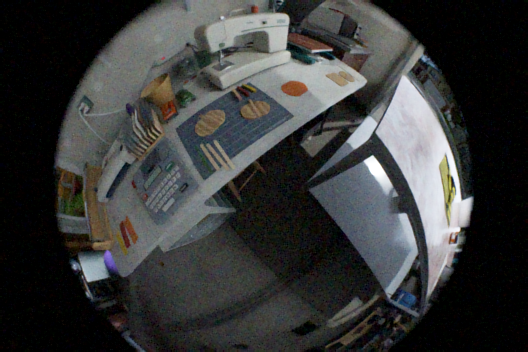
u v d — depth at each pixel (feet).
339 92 1.400
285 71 1.480
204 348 1.931
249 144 1.196
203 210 1.658
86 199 0.661
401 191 0.679
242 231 3.336
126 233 0.992
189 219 1.629
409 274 2.327
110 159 0.958
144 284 2.713
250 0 0.673
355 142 3.066
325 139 3.895
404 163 0.574
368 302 2.502
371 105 3.274
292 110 1.296
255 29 0.793
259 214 3.430
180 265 3.064
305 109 1.303
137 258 0.933
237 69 1.199
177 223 1.126
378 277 2.183
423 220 0.472
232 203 3.495
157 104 1.233
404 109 0.722
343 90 1.418
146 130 1.127
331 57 1.555
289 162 3.726
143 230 1.021
